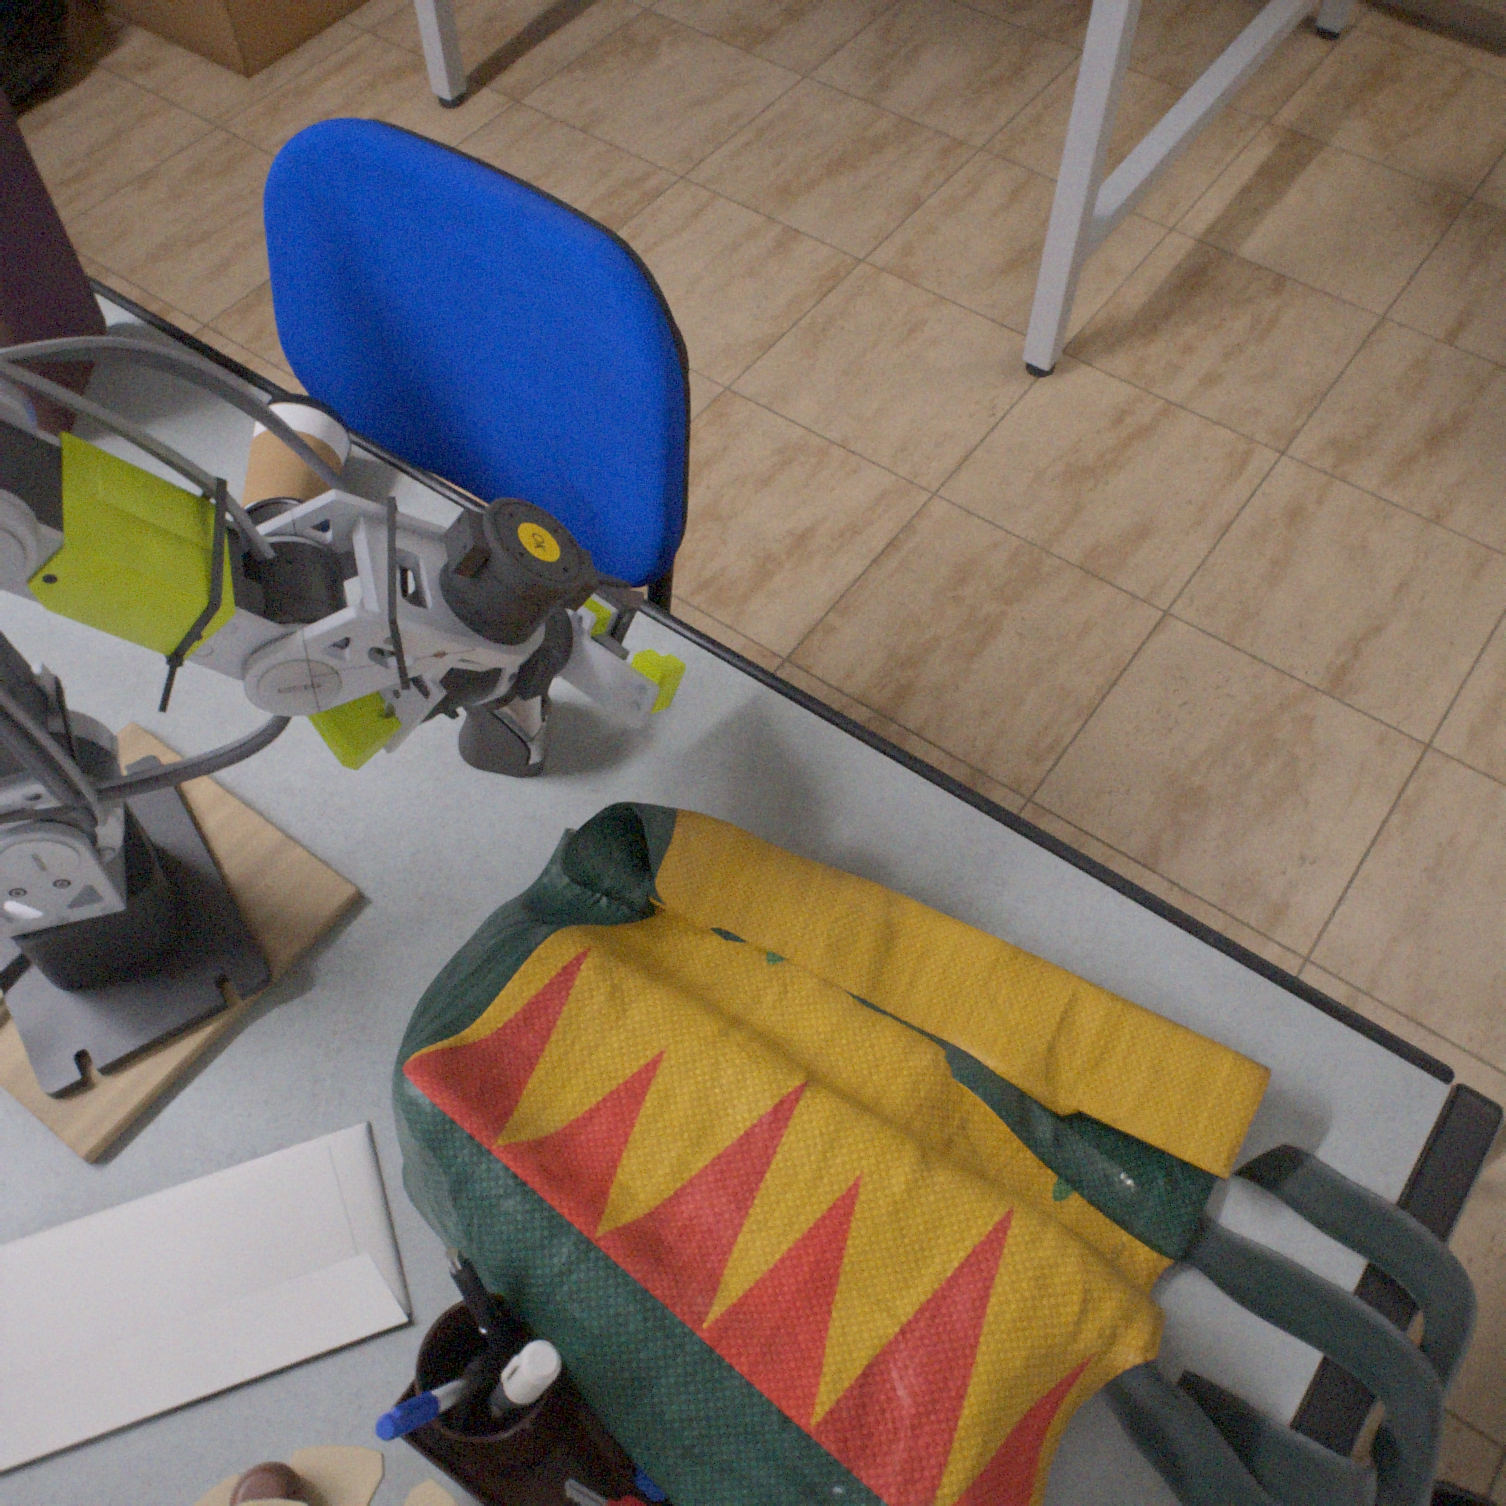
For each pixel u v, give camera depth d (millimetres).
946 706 1869
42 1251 759
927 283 2323
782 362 2221
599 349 1080
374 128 1120
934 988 810
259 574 680
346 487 733
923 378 2203
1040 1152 766
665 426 1076
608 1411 646
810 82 2623
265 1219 769
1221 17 2745
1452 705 1875
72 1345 734
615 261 1043
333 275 1212
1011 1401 646
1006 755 1828
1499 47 2693
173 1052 813
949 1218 685
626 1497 696
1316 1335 744
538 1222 646
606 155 2502
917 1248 677
